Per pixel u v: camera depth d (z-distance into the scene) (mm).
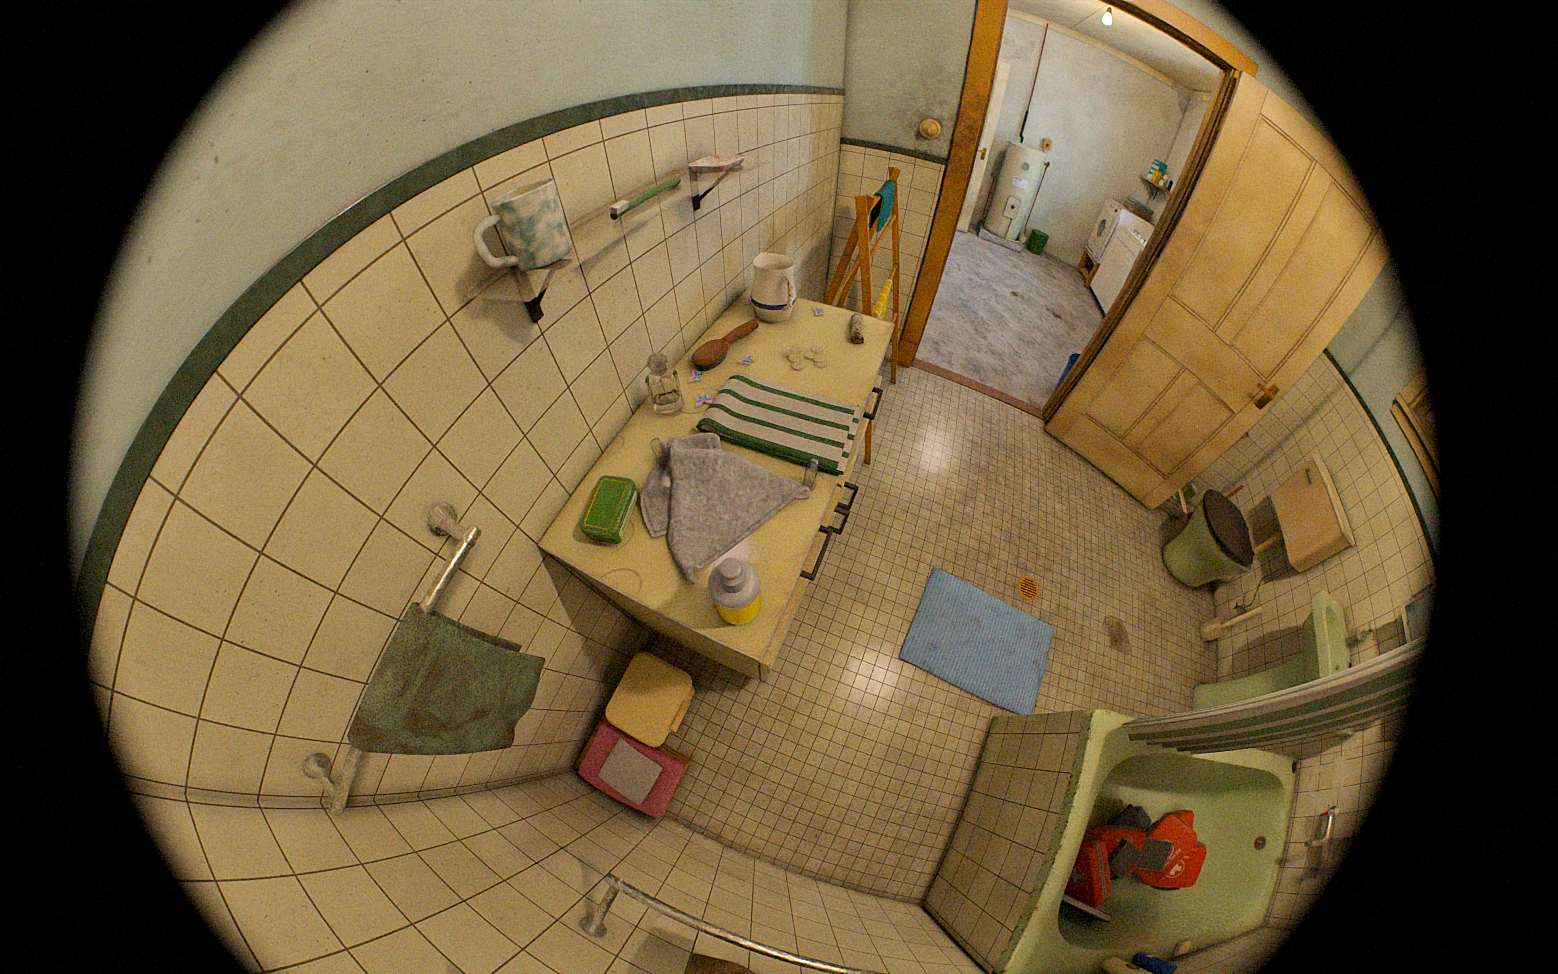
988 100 757
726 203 710
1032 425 1778
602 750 923
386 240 205
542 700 751
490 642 484
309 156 91
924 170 1100
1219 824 487
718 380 788
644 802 854
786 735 1124
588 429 639
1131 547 1389
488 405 421
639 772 881
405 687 307
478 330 360
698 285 771
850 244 909
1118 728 608
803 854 916
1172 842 491
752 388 740
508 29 152
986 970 379
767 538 604
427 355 310
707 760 1085
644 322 661
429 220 235
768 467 672
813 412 709
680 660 1256
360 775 291
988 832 760
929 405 1833
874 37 695
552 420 547
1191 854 424
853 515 1524
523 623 628
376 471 295
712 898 590
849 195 1335
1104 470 1594
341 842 190
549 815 640
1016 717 963
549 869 448
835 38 682
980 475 1613
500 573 539
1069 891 578
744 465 643
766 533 609
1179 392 1026
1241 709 267
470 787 542
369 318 228
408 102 136
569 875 461
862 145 1112
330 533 252
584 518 582
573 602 775
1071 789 572
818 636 1290
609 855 604
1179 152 1222
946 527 1486
